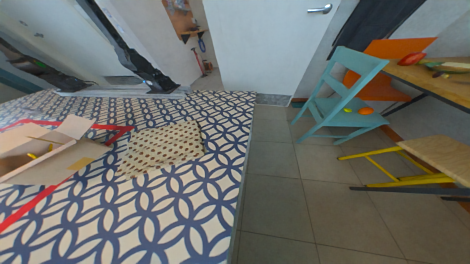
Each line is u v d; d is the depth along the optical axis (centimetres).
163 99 57.2
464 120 69.9
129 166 29.7
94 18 31.5
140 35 126.7
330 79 63.9
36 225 22.1
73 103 60.3
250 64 110.2
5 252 19.6
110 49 130.0
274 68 108.6
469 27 71.4
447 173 45.6
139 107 52.9
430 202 69.7
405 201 70.8
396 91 91.1
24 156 29.8
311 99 89.4
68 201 25.0
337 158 93.2
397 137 100.6
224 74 127.4
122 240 19.8
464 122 69.8
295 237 62.3
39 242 20.3
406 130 95.9
